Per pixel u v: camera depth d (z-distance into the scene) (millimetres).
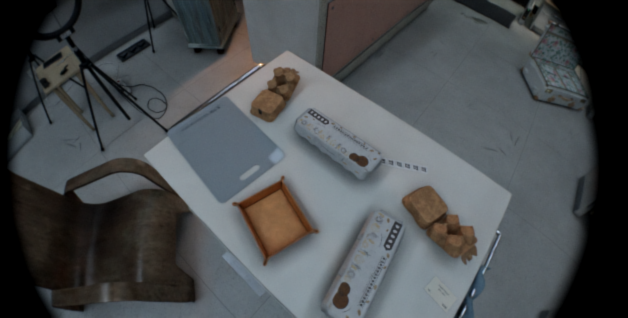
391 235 639
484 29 2634
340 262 672
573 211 1575
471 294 655
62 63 1515
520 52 2466
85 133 1857
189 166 805
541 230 1526
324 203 752
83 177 1164
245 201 717
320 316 608
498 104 2068
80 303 862
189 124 883
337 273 658
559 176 1729
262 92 914
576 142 1897
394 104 2031
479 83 2187
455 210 745
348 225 721
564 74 2103
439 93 2105
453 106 2037
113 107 1987
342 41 1698
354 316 548
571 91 1940
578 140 1909
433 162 826
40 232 989
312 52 1570
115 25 2236
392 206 750
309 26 1440
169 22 2572
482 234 709
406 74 2207
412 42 2441
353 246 649
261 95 907
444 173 806
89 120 1921
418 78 2187
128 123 1906
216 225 715
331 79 1004
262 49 1915
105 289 871
